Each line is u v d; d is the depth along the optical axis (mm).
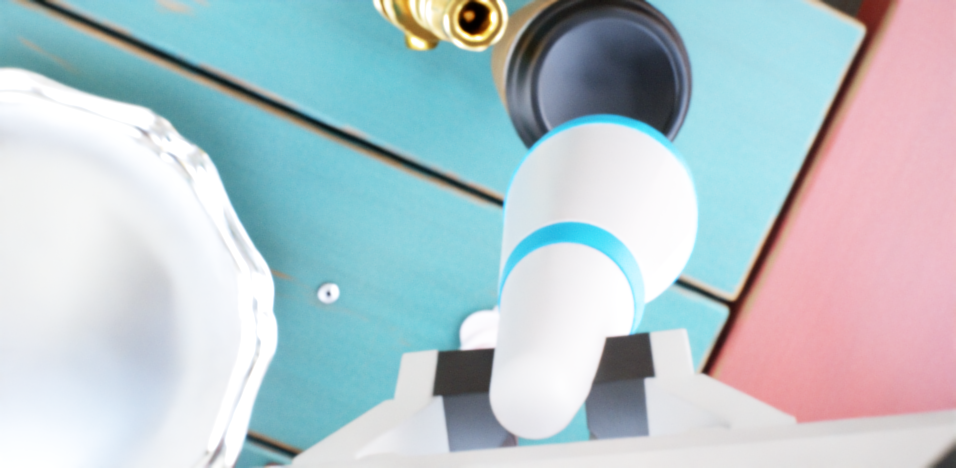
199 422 681
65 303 664
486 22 538
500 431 228
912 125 720
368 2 675
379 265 697
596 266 257
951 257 735
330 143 684
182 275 669
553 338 220
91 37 661
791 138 713
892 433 184
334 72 678
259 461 706
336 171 686
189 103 672
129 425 678
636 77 589
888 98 716
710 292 724
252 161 680
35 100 643
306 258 692
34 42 658
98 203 658
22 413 670
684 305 721
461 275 703
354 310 699
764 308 727
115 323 669
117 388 674
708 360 739
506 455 191
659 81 590
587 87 587
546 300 235
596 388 225
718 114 706
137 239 664
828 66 709
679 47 588
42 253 659
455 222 698
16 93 642
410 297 702
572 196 292
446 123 689
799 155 715
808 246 724
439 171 694
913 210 728
